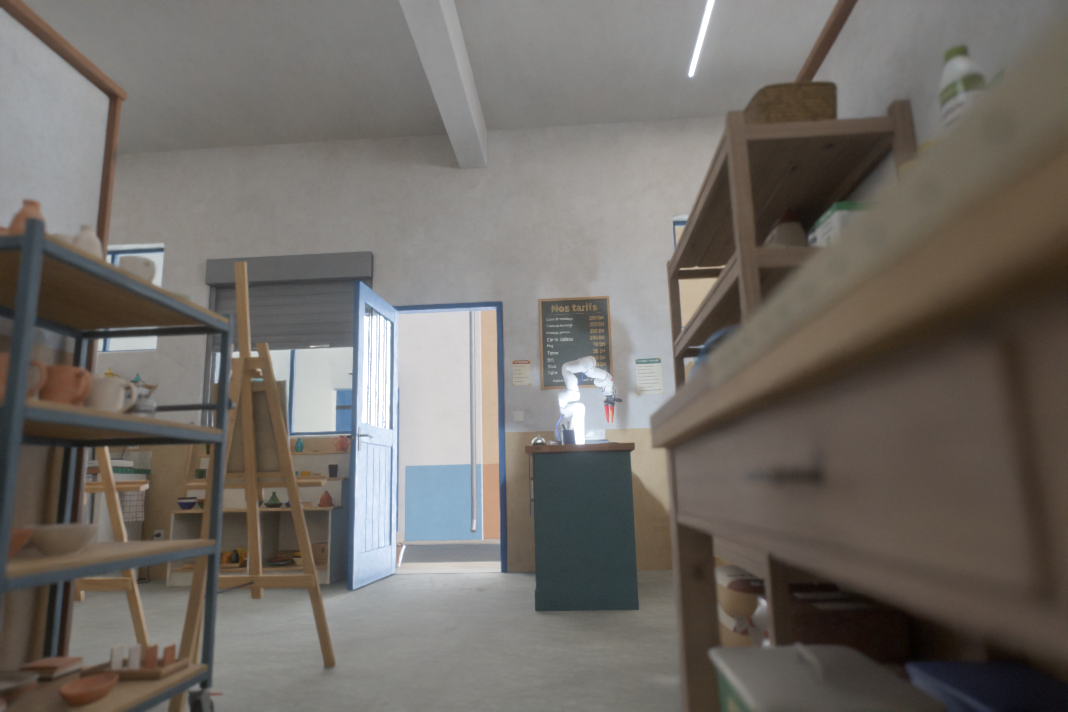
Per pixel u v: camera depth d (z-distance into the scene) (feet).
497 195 19.413
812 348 1.545
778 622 4.814
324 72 16.862
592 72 17.142
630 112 19.028
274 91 17.605
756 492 2.442
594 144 19.479
